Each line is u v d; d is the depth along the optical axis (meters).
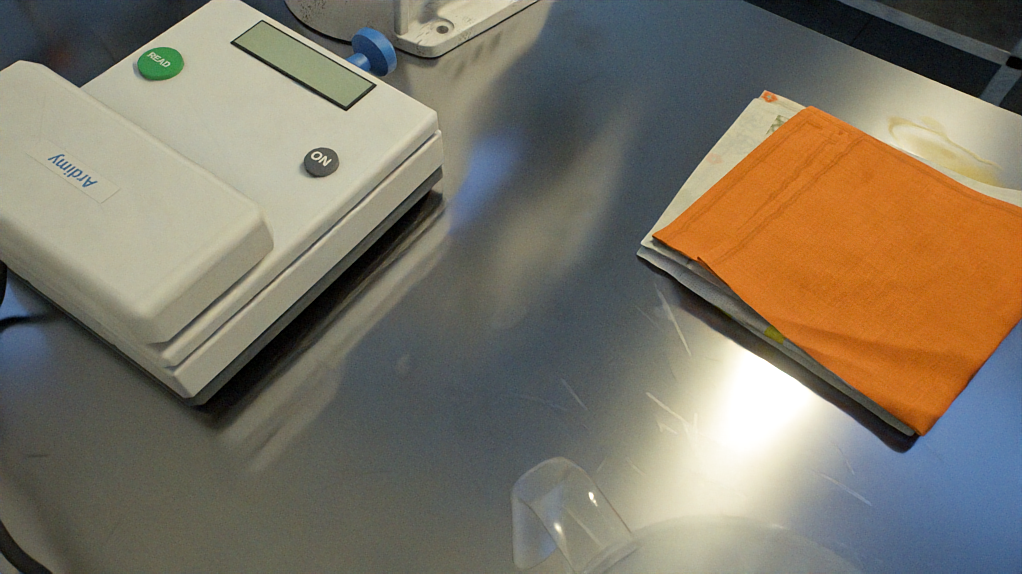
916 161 0.529
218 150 0.449
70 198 0.386
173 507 0.412
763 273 0.476
